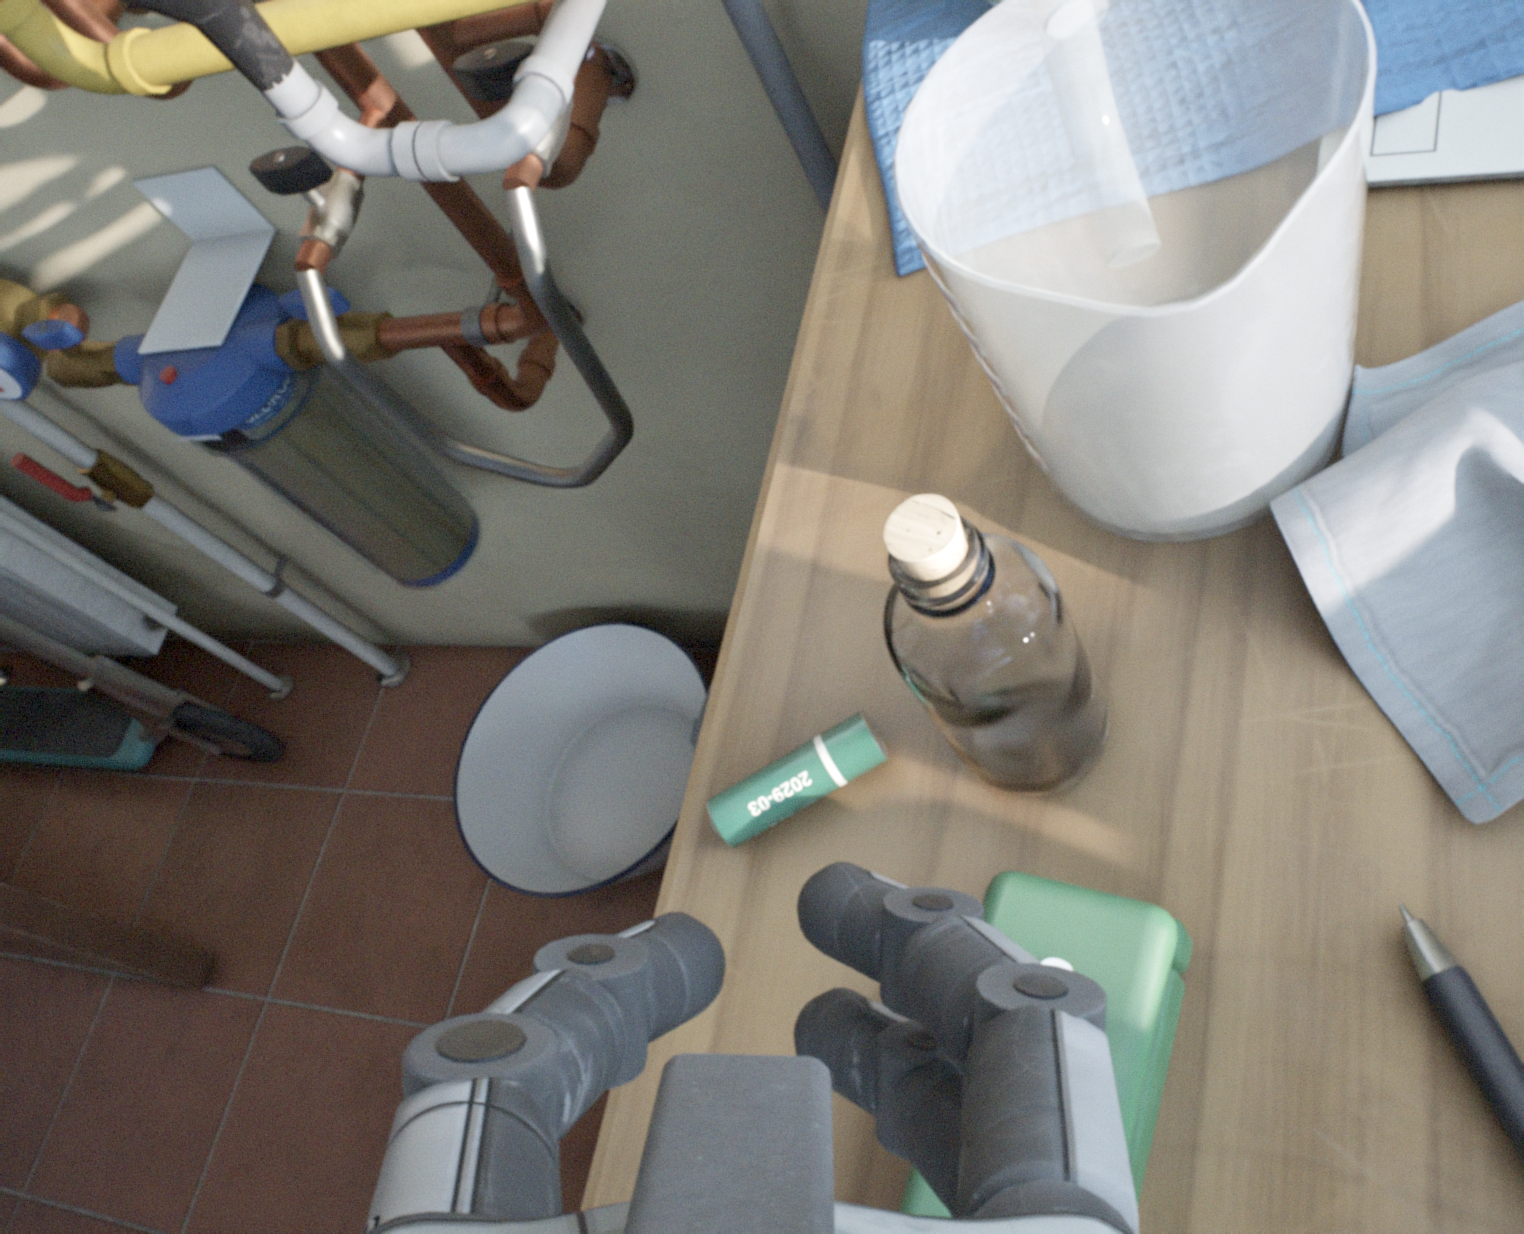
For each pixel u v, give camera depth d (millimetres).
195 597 1690
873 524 386
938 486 384
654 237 880
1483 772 285
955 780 338
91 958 1435
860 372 416
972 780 336
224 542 1422
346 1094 1403
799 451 411
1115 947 273
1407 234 364
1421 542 304
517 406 924
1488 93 369
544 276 571
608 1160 326
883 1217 115
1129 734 326
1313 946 288
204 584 1641
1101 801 321
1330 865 295
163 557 1587
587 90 739
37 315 1042
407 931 1472
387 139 505
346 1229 1329
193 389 917
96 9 680
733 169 809
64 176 954
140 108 872
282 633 1745
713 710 377
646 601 1416
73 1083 1550
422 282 980
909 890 215
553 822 1461
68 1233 1453
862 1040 217
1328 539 307
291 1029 1469
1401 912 280
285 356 908
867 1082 213
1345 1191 265
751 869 348
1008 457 379
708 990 224
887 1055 209
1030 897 284
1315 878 294
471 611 1543
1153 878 308
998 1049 163
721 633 1452
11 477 1464
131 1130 1487
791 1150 97
